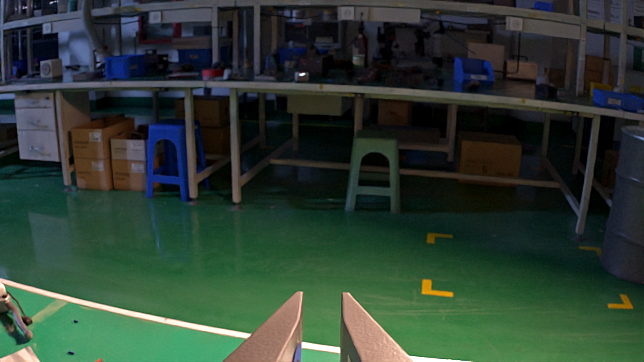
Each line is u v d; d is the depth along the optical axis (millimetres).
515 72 3435
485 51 3561
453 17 5810
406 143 4407
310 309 2160
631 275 2277
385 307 2174
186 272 2456
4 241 2711
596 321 1979
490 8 2933
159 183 3727
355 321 106
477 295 2254
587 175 2682
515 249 2716
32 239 2758
